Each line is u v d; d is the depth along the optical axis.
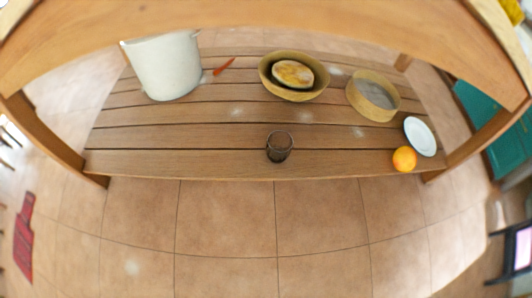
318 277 0.611
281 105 0.749
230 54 0.915
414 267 0.603
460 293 0.458
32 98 1.042
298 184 0.801
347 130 0.711
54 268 0.428
